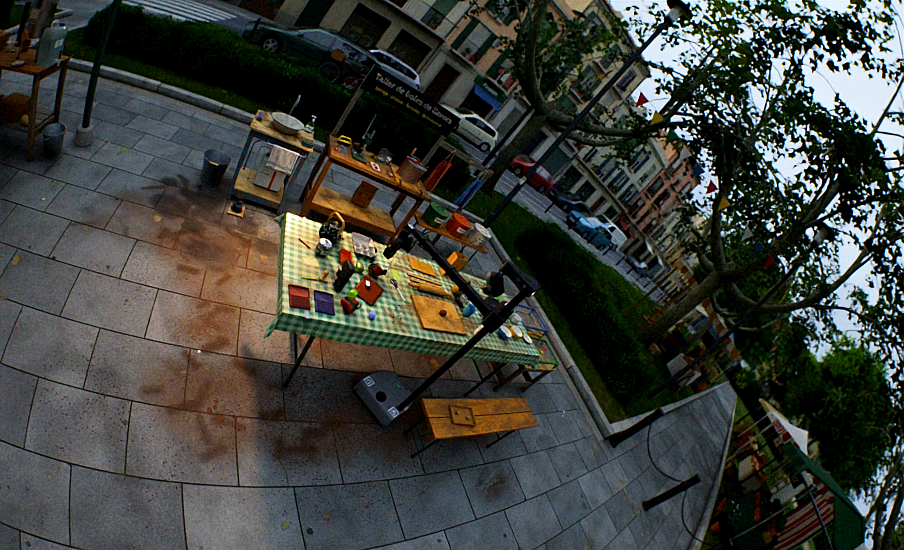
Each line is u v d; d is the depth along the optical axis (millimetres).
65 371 900
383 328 1737
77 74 1778
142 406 1165
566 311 5578
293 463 1563
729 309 23088
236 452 1391
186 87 3096
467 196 4104
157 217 1905
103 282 1330
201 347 1630
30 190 1028
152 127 2383
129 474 911
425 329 1962
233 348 1784
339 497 1586
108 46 2237
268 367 1873
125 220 1668
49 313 944
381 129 5185
